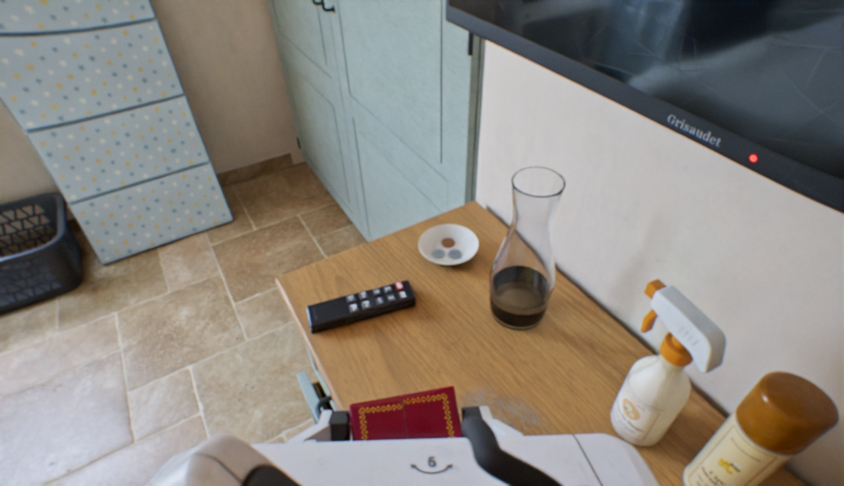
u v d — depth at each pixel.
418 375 0.670
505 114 0.815
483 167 0.936
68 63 1.749
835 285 0.461
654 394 0.521
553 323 0.733
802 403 0.409
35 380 1.636
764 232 0.501
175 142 2.014
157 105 1.933
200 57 2.083
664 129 0.561
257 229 2.217
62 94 1.771
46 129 1.787
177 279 1.984
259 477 0.094
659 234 0.624
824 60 0.286
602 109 0.631
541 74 0.706
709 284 0.585
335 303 0.745
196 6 1.962
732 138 0.347
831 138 0.295
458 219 0.927
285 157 2.565
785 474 0.560
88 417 1.526
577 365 0.677
